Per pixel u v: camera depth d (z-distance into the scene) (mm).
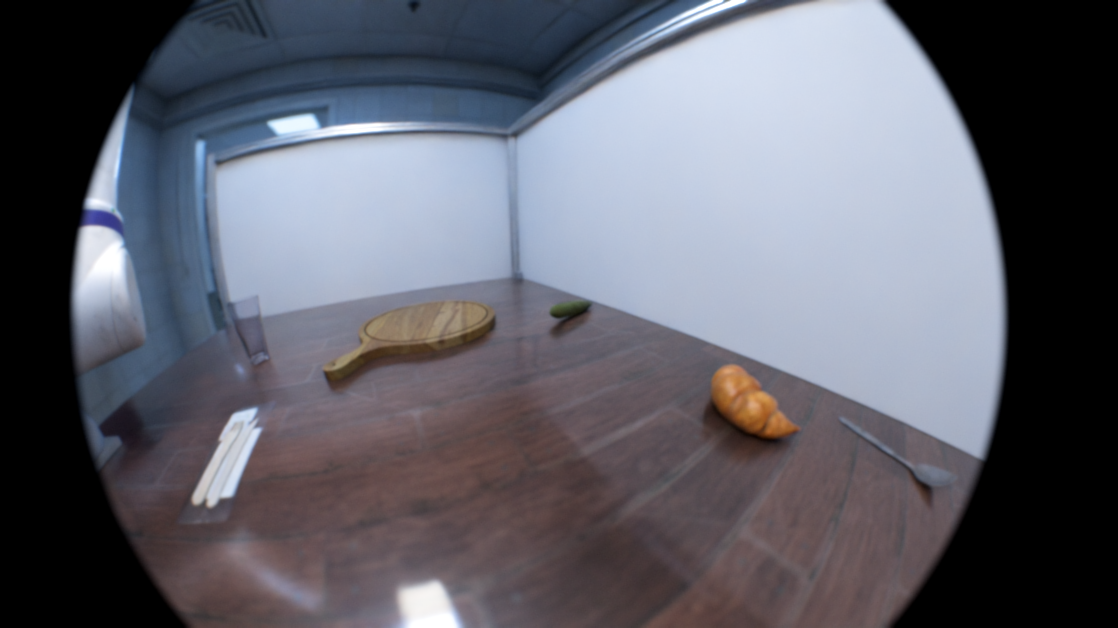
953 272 95
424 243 1034
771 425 220
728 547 134
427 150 929
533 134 926
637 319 639
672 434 266
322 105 1259
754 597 91
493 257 1190
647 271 608
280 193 699
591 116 645
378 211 912
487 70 1748
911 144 106
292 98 1119
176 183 777
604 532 168
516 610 113
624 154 586
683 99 407
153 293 753
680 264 524
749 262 390
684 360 428
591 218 747
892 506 89
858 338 238
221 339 537
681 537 153
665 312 582
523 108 2001
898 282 174
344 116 1376
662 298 583
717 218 427
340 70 1222
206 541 83
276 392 324
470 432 285
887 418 185
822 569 84
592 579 133
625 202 623
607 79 555
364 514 170
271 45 732
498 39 1401
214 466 154
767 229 348
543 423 300
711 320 480
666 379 376
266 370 388
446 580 130
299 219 766
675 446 248
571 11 1105
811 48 168
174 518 78
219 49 469
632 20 1020
